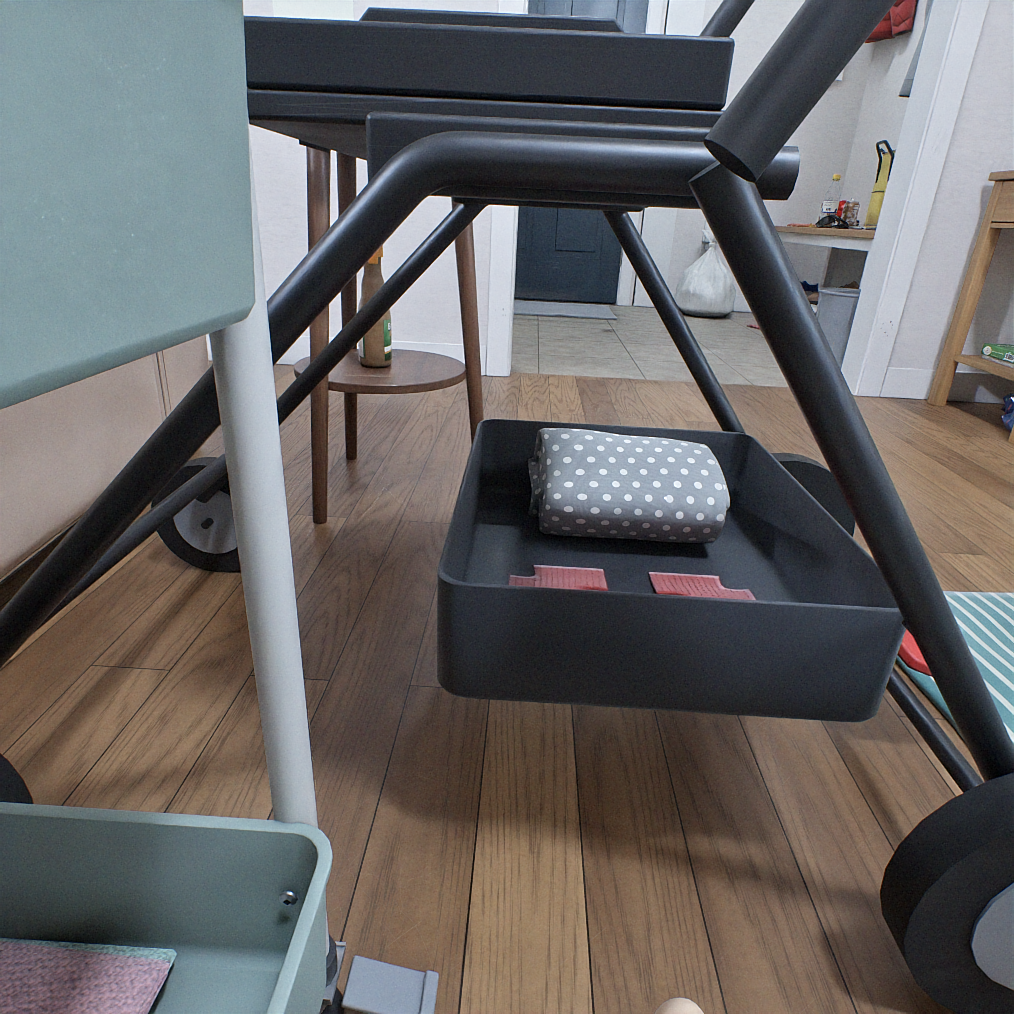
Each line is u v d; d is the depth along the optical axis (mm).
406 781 567
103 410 904
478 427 700
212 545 851
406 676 694
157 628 750
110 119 118
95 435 887
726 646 415
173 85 137
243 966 325
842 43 219
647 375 2085
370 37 318
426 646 743
